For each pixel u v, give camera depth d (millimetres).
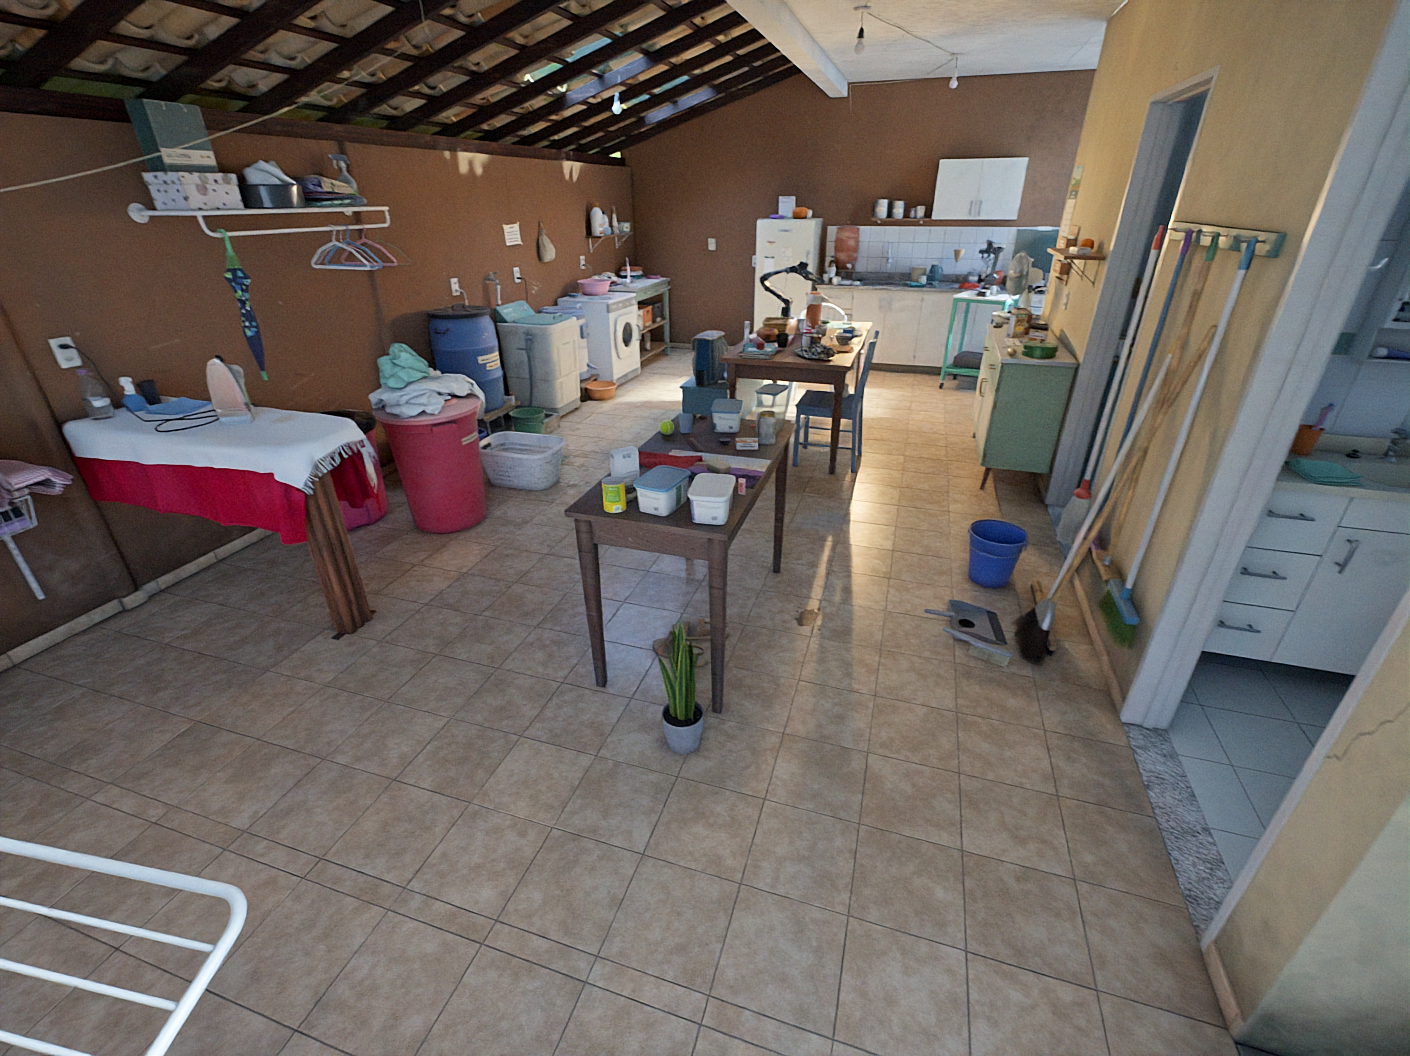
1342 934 1256
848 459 4687
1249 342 1829
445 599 3088
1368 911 1216
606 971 1601
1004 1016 1507
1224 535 1951
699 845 1909
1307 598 2315
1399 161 1496
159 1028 1497
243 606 3046
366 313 4129
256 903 1761
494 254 5269
